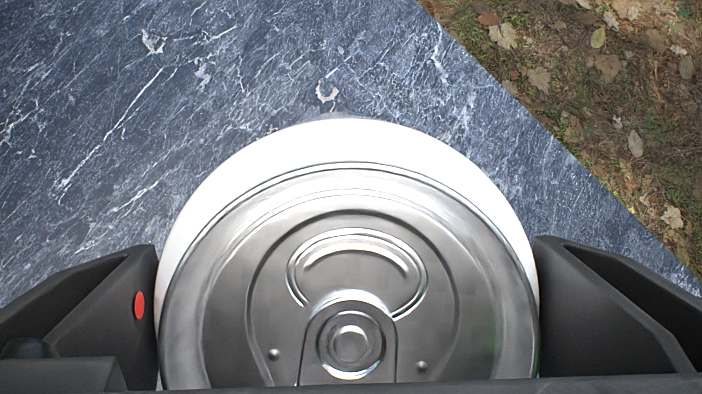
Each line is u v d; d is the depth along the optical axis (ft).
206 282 0.288
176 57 1.861
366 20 2.029
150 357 0.320
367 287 0.284
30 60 1.773
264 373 0.288
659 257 1.955
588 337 0.271
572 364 0.289
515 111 2.026
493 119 2.001
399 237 0.281
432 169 0.291
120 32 1.852
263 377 0.288
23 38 1.789
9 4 1.814
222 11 1.939
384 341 0.284
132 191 1.709
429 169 0.290
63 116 1.739
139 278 0.305
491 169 1.942
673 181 5.092
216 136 1.806
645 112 5.271
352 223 0.280
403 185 0.274
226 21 1.931
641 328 0.224
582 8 5.500
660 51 5.516
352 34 2.002
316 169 0.260
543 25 5.357
